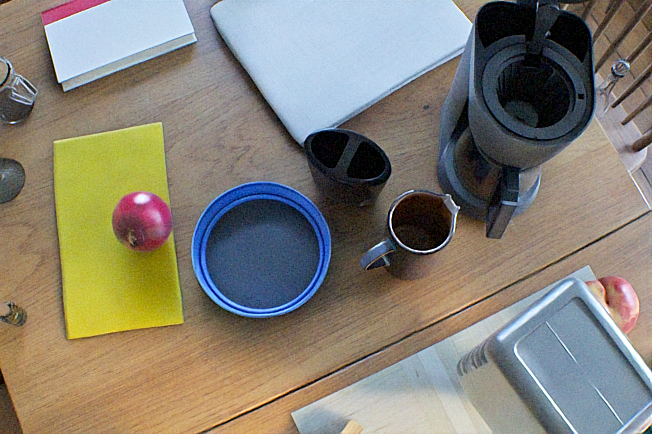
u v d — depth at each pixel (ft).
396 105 3.357
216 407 2.919
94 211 3.164
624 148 4.407
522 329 2.061
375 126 3.322
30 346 2.981
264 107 3.346
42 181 3.220
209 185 3.222
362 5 3.480
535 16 2.662
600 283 2.910
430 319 3.046
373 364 2.984
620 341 2.050
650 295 3.085
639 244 3.160
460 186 3.134
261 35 3.387
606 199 3.226
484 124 2.517
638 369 2.023
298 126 3.246
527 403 2.020
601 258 3.137
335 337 3.018
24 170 3.237
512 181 2.745
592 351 2.048
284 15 3.451
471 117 2.640
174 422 2.896
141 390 2.935
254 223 3.154
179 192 3.210
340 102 3.295
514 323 2.084
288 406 2.925
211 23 3.490
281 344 3.006
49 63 3.417
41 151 3.268
